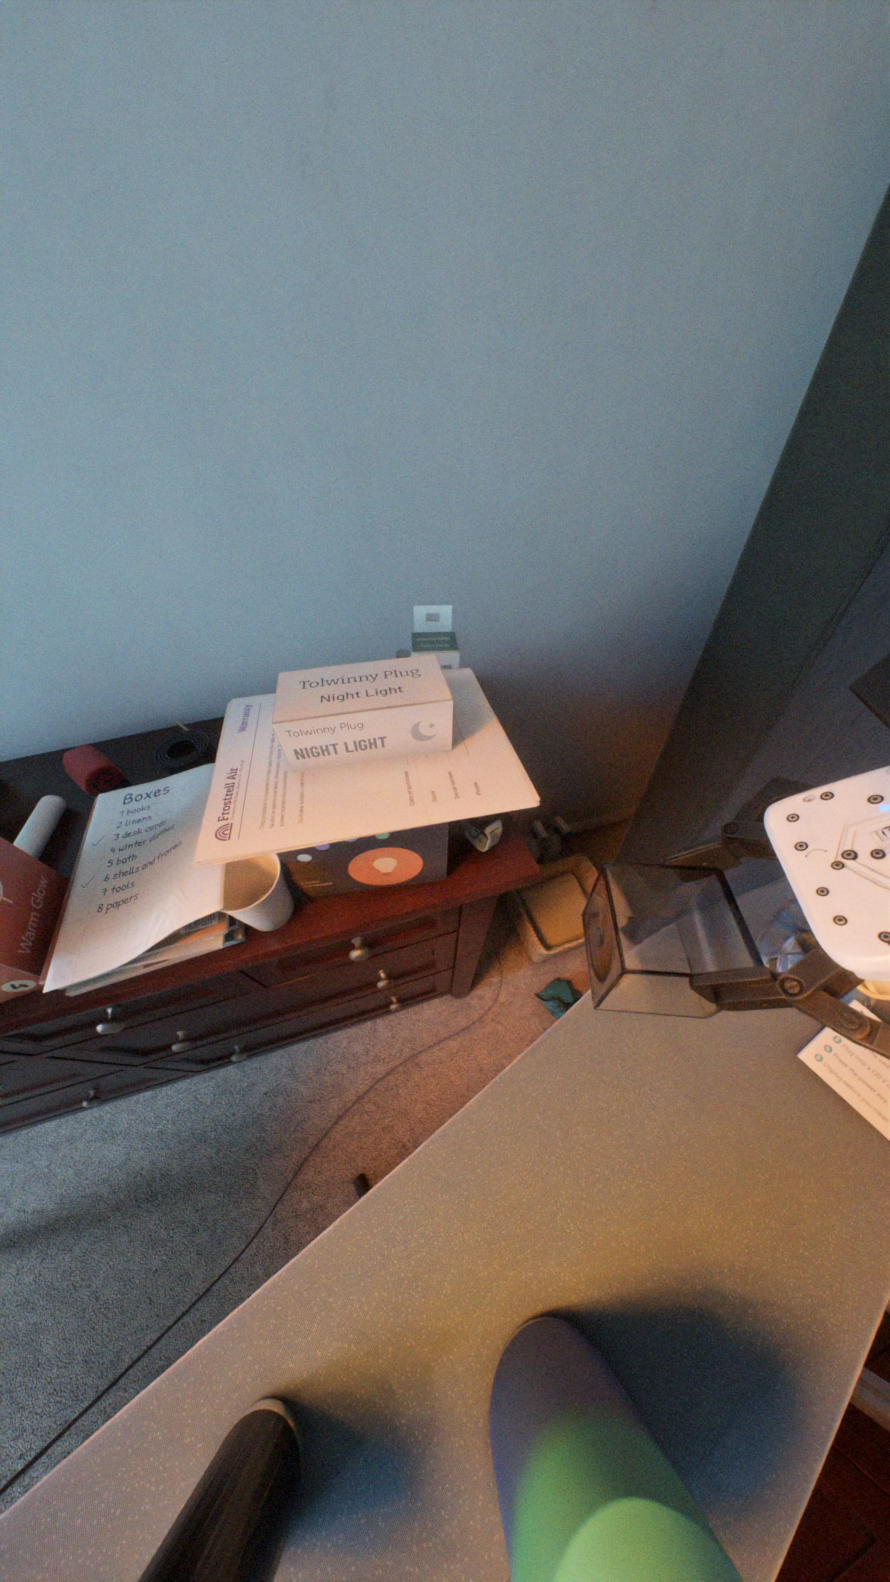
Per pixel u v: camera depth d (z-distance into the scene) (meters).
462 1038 1.111
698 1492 0.259
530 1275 0.333
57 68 0.250
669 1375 0.295
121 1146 0.938
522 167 0.346
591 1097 0.421
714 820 0.820
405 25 0.276
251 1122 0.978
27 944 0.373
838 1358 0.297
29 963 0.368
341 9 0.264
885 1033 0.142
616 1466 0.181
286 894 0.418
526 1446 0.214
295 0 0.257
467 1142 0.397
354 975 0.723
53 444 0.393
